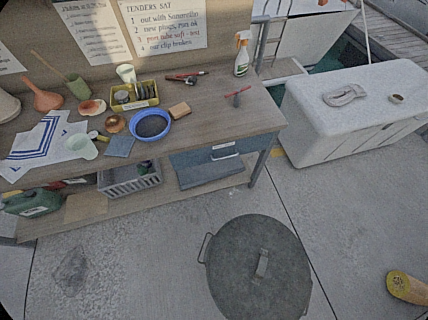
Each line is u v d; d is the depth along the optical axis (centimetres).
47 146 76.4
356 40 306.2
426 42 292.9
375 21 327.7
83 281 122.8
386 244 136.8
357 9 239.1
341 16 236.4
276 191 157.9
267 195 155.8
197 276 125.0
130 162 75.6
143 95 87.2
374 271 127.7
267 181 162.5
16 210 114.3
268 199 154.0
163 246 134.5
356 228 142.5
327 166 171.1
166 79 100.7
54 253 131.2
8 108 81.4
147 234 138.6
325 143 130.0
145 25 84.2
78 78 84.1
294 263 73.5
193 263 129.0
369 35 290.9
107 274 125.0
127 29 84.2
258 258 73.8
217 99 92.7
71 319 112.6
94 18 77.7
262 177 164.5
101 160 73.6
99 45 86.3
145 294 119.5
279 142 185.1
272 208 150.1
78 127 82.3
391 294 121.0
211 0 83.8
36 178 69.2
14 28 72.9
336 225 143.5
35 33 76.4
